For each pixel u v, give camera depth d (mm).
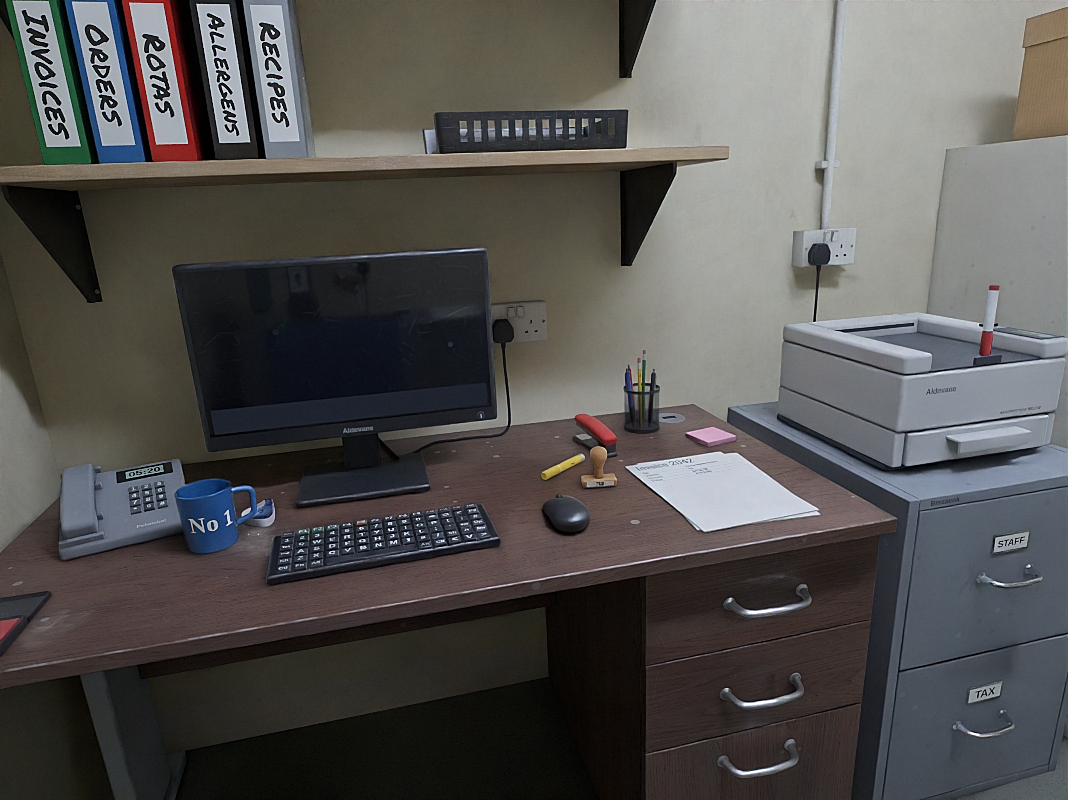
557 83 1440
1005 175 1552
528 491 1235
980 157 1609
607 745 1312
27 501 1276
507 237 1501
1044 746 1442
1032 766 1451
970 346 1403
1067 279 1441
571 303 1577
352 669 1695
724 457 1342
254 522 1145
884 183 1688
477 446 1483
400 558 998
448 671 1764
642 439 1478
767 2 1500
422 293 1241
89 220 1302
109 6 987
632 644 1099
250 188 1354
